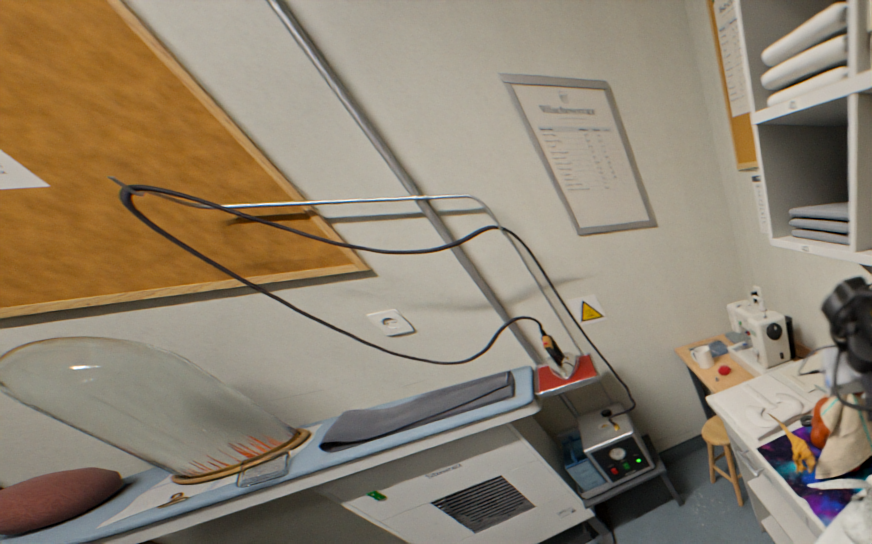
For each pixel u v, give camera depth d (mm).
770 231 762
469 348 1327
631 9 1159
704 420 2204
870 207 548
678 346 1850
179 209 851
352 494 1043
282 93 867
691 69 1329
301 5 830
